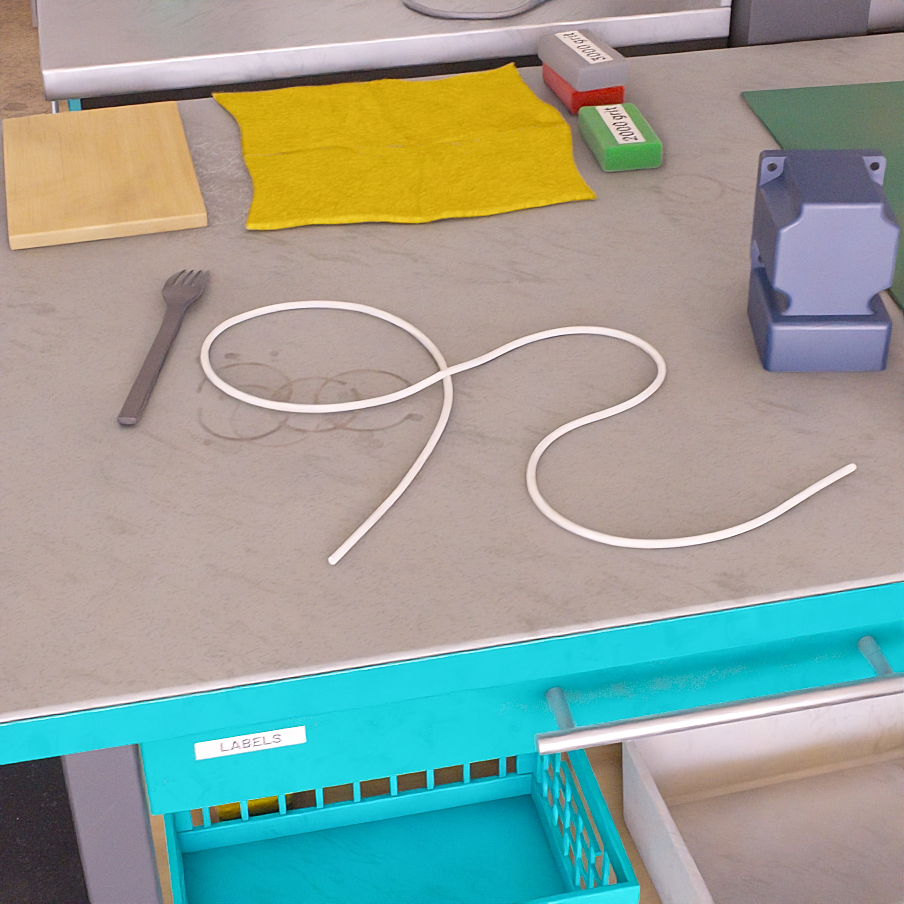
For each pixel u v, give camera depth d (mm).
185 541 945
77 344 1122
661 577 914
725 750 1648
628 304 1158
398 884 1574
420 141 1372
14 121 1396
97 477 997
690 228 1250
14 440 1030
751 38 1560
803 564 922
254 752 935
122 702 842
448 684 880
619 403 1056
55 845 1915
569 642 883
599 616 888
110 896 973
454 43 1536
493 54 1550
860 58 1522
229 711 858
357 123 1399
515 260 1212
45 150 1348
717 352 1105
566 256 1216
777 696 947
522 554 932
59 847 1913
